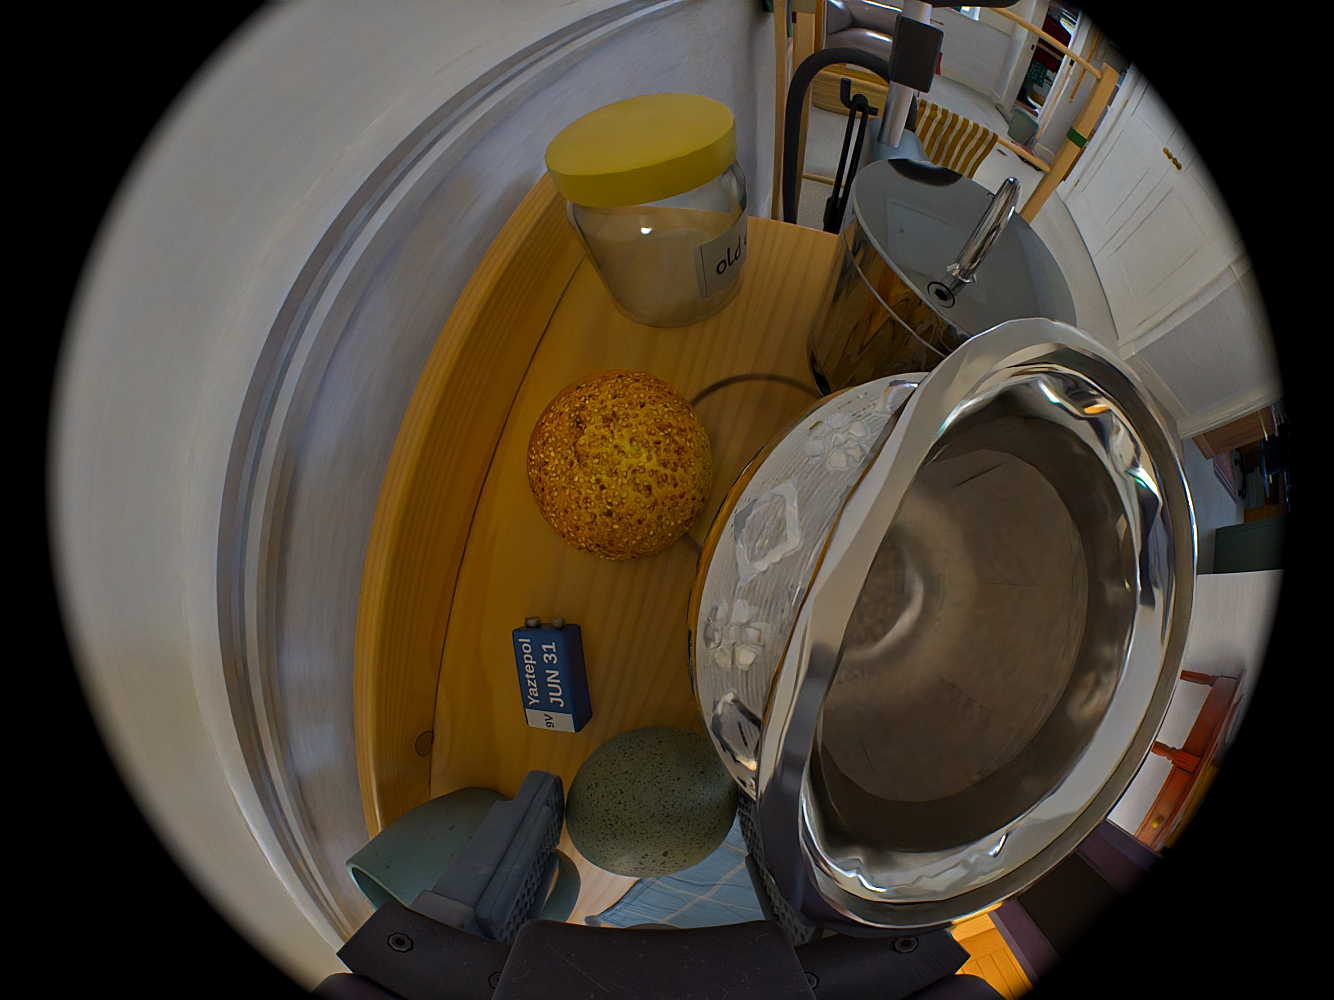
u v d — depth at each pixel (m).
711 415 0.146
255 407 0.056
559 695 0.120
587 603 0.142
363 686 0.102
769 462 0.061
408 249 0.104
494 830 0.055
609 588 0.141
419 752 0.130
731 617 0.054
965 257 0.052
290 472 0.082
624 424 0.113
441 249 0.121
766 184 0.867
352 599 0.122
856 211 0.064
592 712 0.133
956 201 0.060
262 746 0.051
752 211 0.774
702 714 0.056
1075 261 0.774
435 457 0.124
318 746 0.089
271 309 0.050
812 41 0.256
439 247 0.119
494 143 0.112
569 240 0.155
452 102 0.066
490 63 0.064
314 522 0.099
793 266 0.152
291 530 0.088
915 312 0.063
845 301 0.088
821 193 1.055
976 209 0.058
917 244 0.060
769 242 0.156
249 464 0.060
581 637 0.138
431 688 0.141
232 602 0.053
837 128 1.125
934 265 0.058
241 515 0.058
